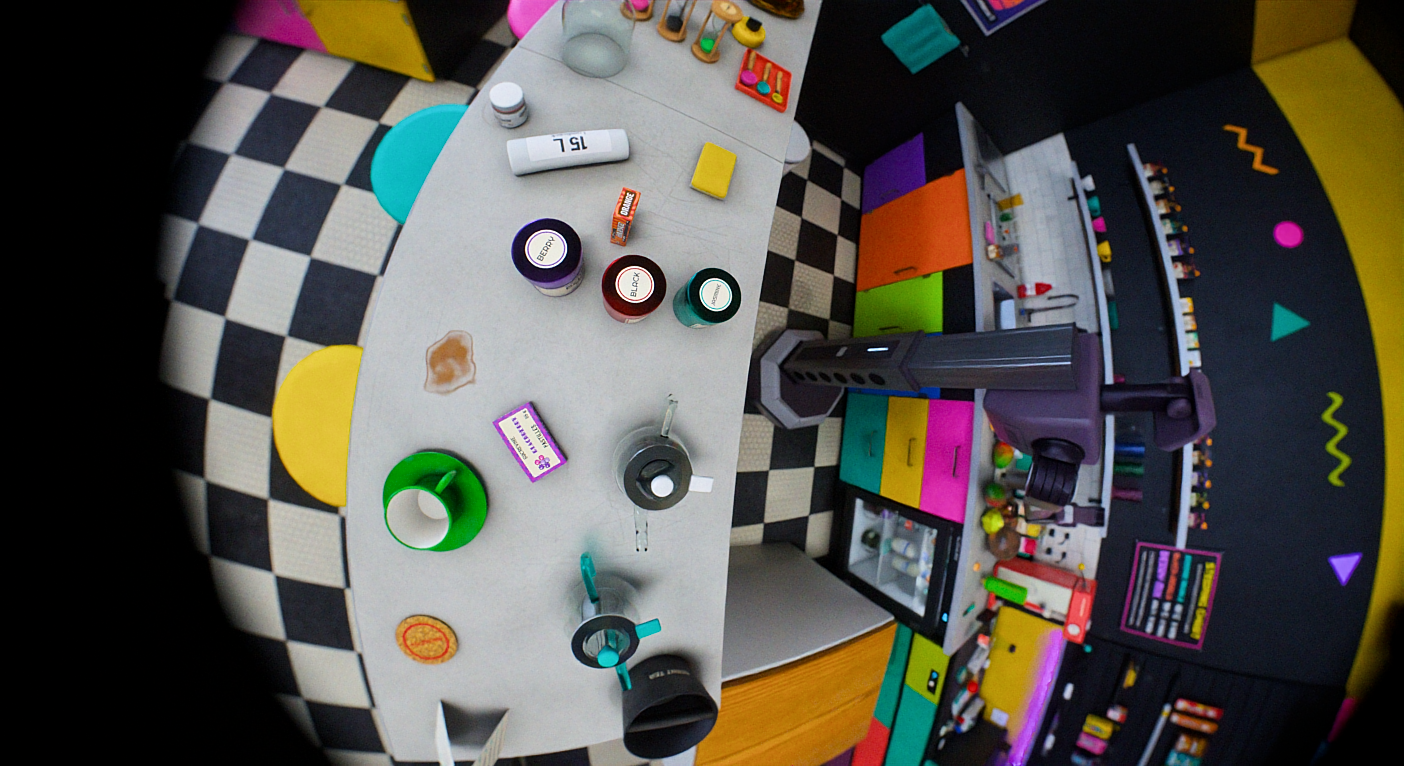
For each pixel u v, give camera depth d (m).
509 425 0.305
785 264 1.748
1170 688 0.514
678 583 0.415
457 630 0.200
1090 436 0.514
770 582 1.068
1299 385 0.564
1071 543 1.121
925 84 1.479
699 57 0.545
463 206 0.296
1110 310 1.150
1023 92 1.383
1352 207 0.406
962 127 1.503
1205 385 0.432
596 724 0.260
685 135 0.525
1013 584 0.968
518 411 0.315
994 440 1.201
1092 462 0.556
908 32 1.137
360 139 0.519
